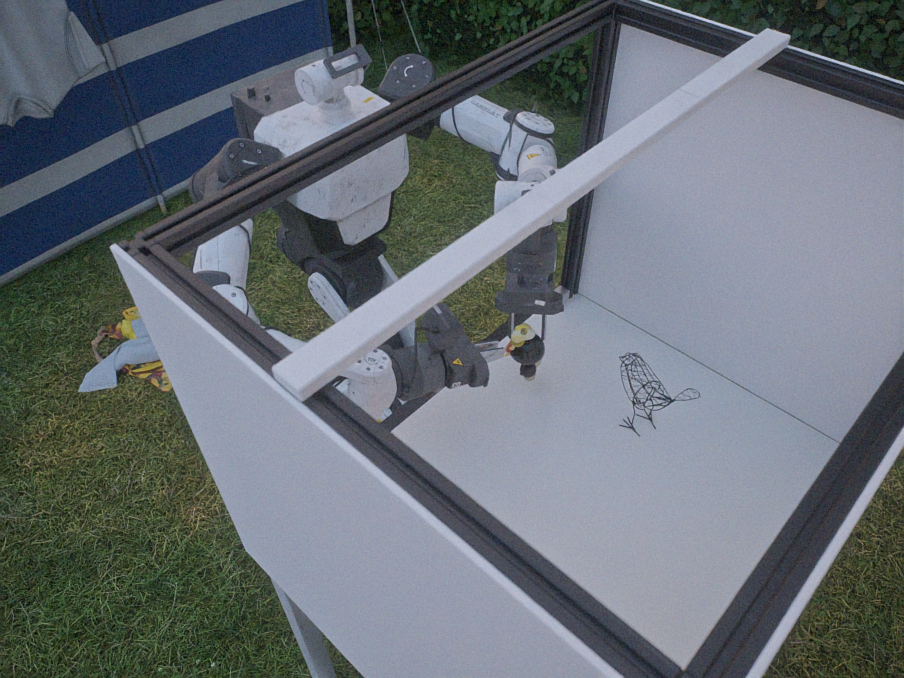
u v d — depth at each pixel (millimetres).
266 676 1910
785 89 1039
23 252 2861
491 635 543
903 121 954
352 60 1308
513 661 540
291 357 592
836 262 1127
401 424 1349
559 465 1284
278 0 3152
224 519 2227
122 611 2033
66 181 2849
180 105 3083
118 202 3079
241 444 783
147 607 2034
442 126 1491
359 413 572
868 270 1098
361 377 1133
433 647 680
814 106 1023
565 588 472
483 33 3847
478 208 3311
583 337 1498
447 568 531
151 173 3129
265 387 605
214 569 2117
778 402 1361
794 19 2750
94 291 2946
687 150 1205
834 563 2111
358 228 1481
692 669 436
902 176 992
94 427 2471
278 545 952
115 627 2003
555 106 3863
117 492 2262
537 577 484
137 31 2794
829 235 1111
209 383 735
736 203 1195
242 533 1107
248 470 830
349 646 989
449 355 1233
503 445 1314
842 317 1172
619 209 1378
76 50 2310
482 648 576
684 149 1208
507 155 1427
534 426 1343
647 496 1240
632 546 1176
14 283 2977
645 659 442
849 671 1907
